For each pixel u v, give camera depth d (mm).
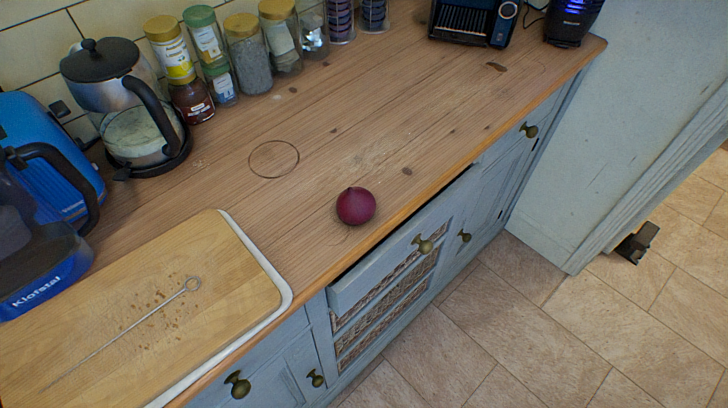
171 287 653
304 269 702
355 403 1434
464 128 907
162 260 682
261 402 965
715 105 1000
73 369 579
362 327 1218
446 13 1141
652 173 1211
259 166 842
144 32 753
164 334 609
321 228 752
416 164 844
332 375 1274
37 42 717
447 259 1463
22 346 599
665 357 1525
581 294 1674
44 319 623
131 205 783
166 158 822
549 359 1522
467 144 878
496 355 1531
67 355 591
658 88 1089
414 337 1571
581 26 1031
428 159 852
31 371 578
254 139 888
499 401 1437
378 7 1090
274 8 894
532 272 1733
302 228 752
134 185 812
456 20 1124
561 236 1655
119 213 772
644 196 1277
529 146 1300
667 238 1831
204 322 619
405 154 861
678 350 1540
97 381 570
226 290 650
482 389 1461
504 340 1564
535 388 1463
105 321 621
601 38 1113
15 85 732
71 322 620
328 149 870
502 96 971
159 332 610
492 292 1680
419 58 1061
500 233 1848
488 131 901
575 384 1470
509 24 1009
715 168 2075
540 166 1531
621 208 1356
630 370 1498
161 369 579
